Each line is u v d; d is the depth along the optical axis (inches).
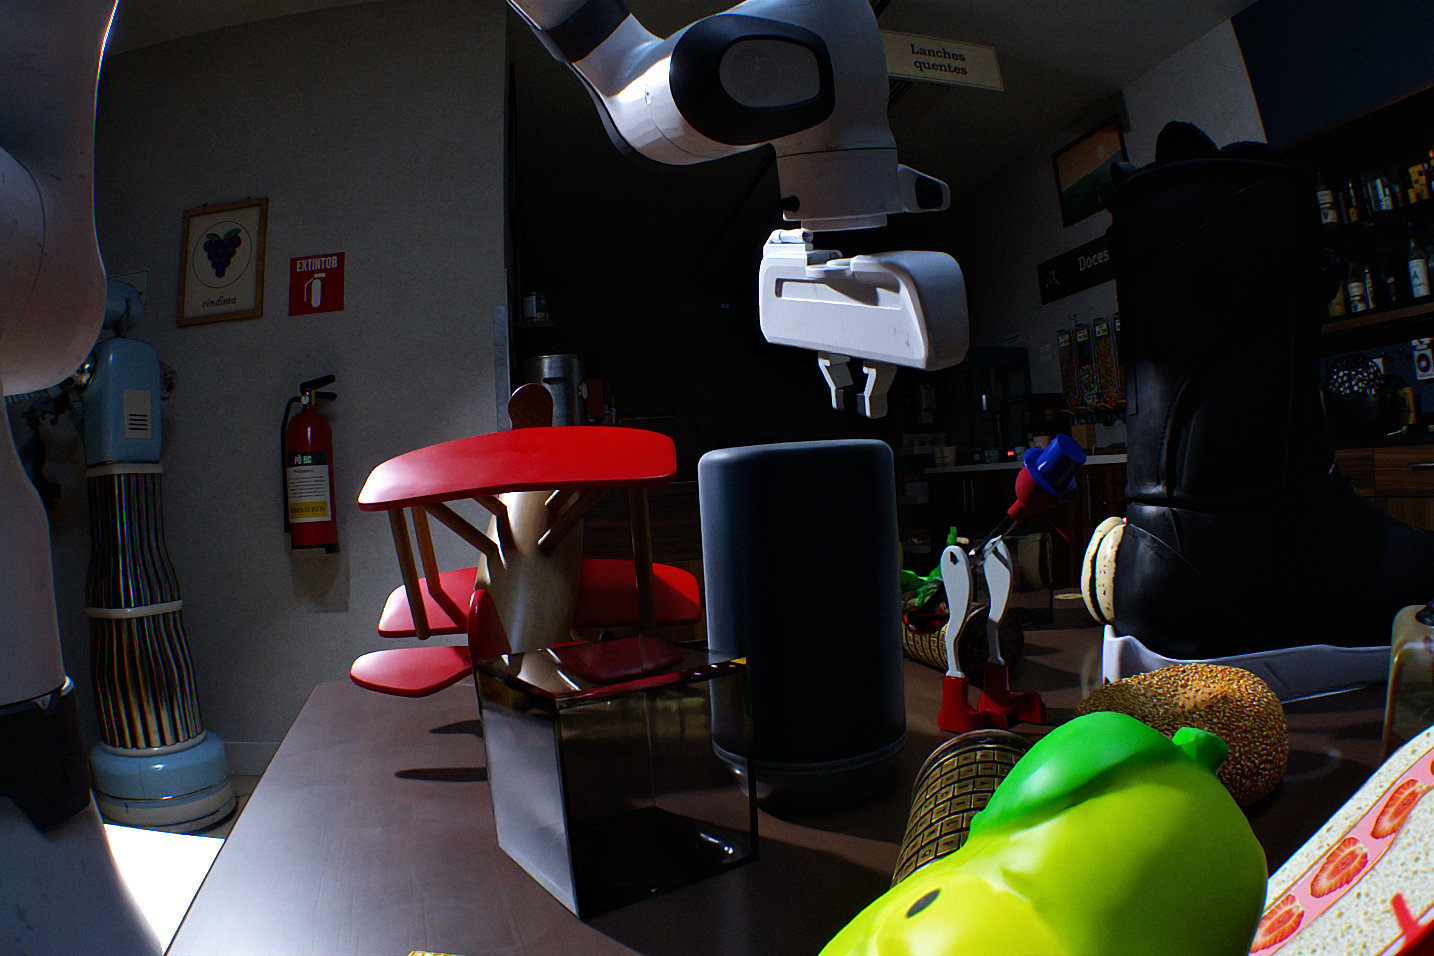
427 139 100.97
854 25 19.42
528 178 182.09
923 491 214.90
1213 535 14.45
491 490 18.83
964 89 143.09
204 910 8.96
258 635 96.22
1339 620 13.71
